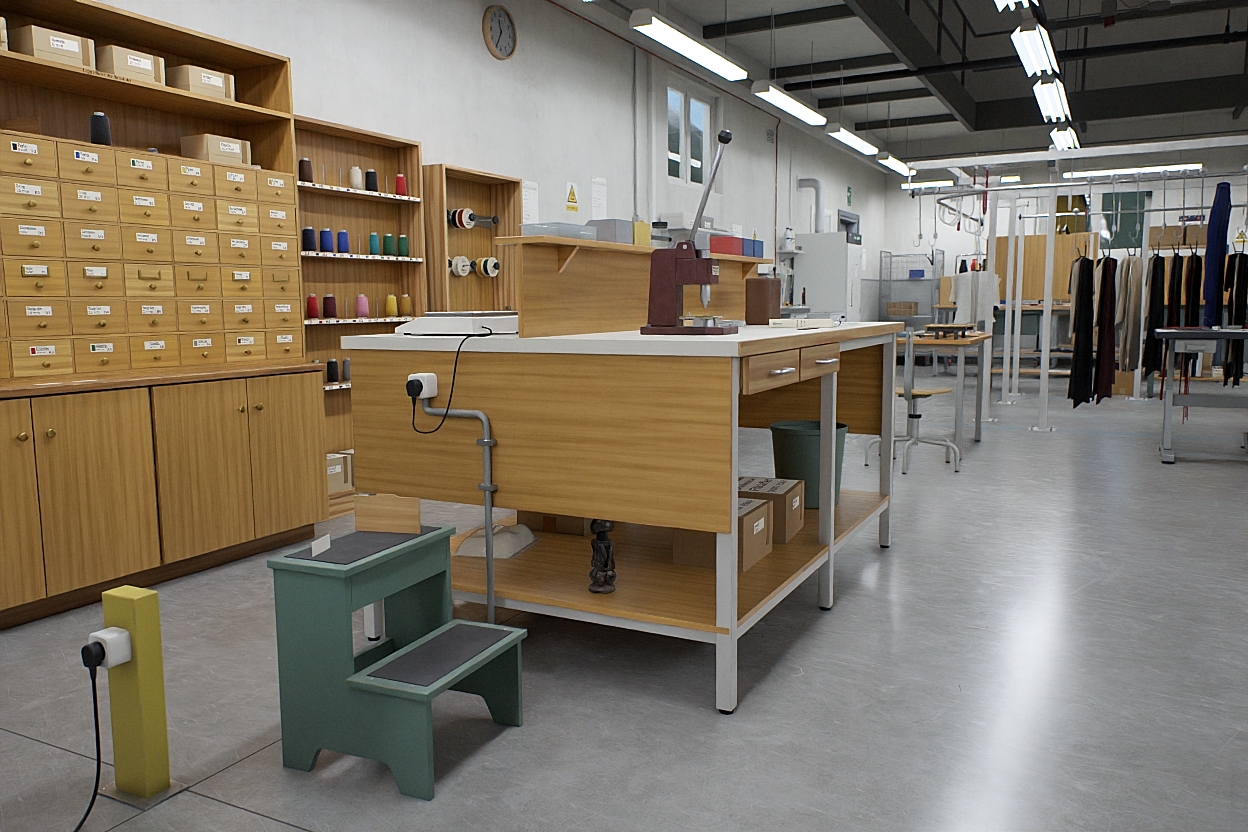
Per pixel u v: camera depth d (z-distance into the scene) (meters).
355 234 4.655
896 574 3.436
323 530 4.184
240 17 4.022
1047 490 4.906
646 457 2.292
